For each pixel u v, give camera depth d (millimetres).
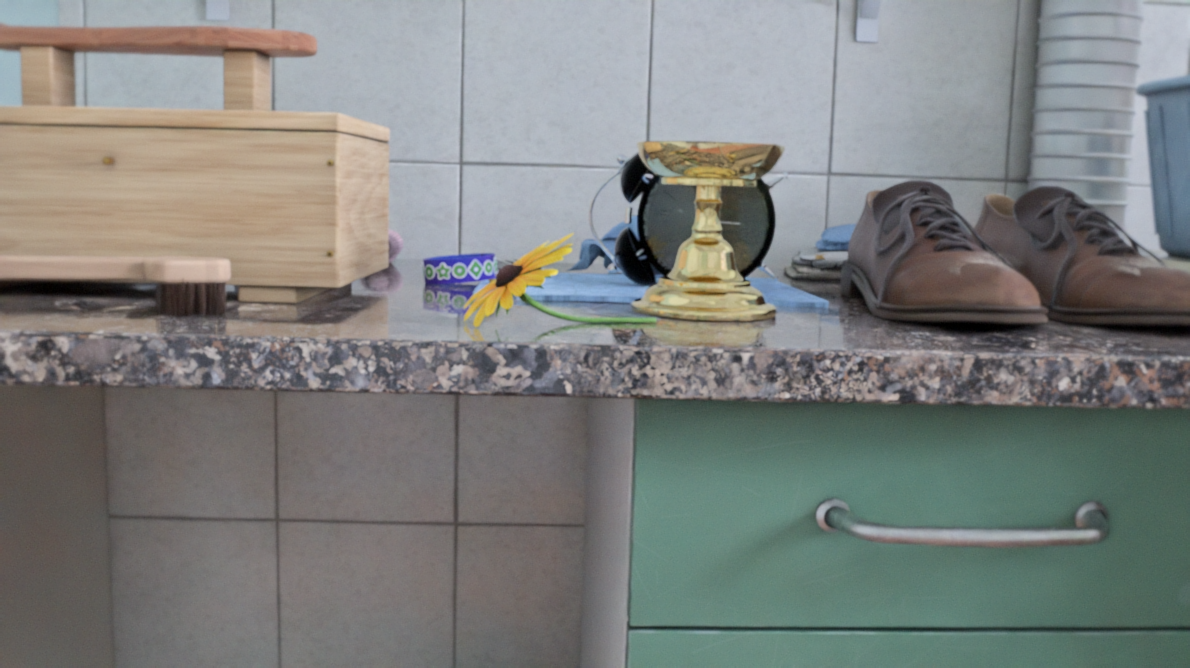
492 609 1253
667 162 706
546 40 1169
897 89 1191
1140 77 1200
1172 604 664
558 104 1179
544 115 1180
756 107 1188
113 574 1230
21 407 1002
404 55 1165
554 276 965
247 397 1209
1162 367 601
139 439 1210
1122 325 750
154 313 662
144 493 1219
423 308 729
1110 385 601
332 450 1220
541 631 1259
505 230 1195
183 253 724
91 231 722
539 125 1181
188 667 1248
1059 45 1112
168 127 719
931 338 651
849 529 620
